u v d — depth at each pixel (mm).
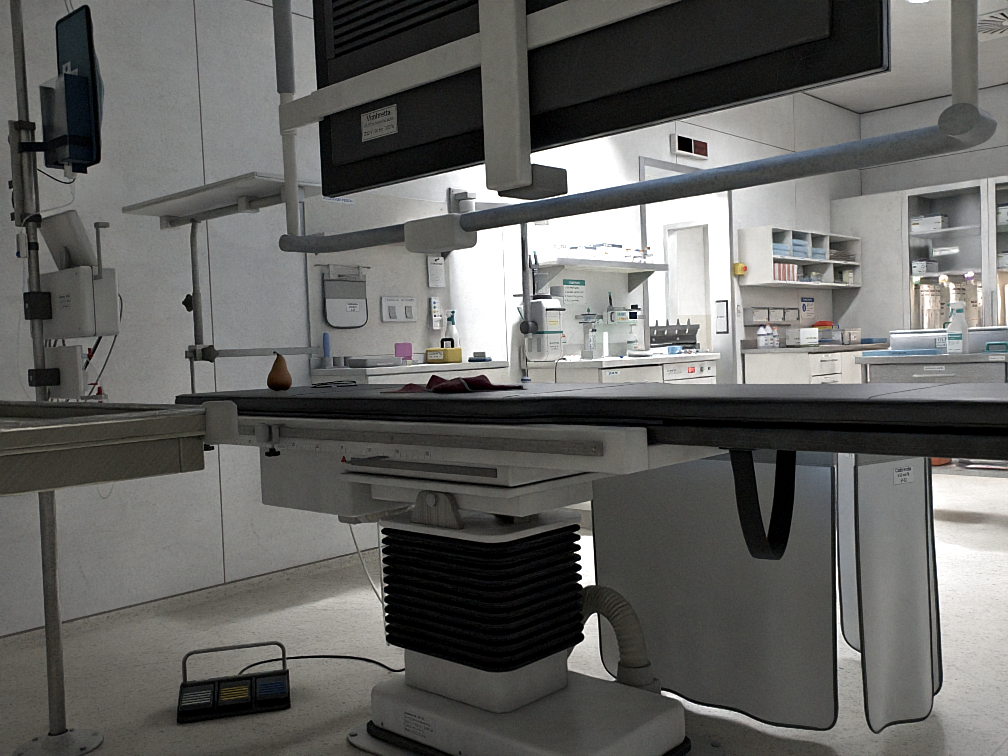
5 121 3318
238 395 2640
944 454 1425
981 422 1390
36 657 3226
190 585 3813
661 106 1607
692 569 2525
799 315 7636
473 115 1882
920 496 2374
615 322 5671
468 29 1878
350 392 2472
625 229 6021
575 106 1731
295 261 4185
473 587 2220
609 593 2492
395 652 3102
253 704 2632
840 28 1395
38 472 633
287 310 4153
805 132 7901
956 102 1275
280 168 4131
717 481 2465
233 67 3967
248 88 4019
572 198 1842
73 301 2343
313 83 4262
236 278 3969
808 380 6754
